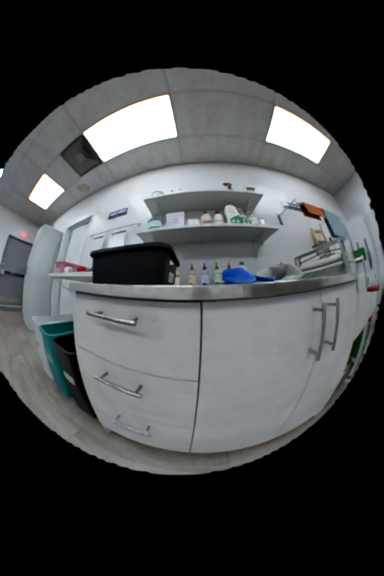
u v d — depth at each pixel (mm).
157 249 303
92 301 274
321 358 105
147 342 223
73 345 420
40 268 1009
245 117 383
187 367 196
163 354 211
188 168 1163
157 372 202
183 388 181
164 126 640
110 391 198
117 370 215
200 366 202
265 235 677
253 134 567
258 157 867
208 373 184
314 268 387
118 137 677
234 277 274
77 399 217
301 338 152
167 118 538
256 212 860
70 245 1514
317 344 128
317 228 678
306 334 150
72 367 257
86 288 259
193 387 179
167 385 189
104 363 225
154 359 211
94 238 1065
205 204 870
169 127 656
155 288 223
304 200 776
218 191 709
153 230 707
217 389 167
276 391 125
